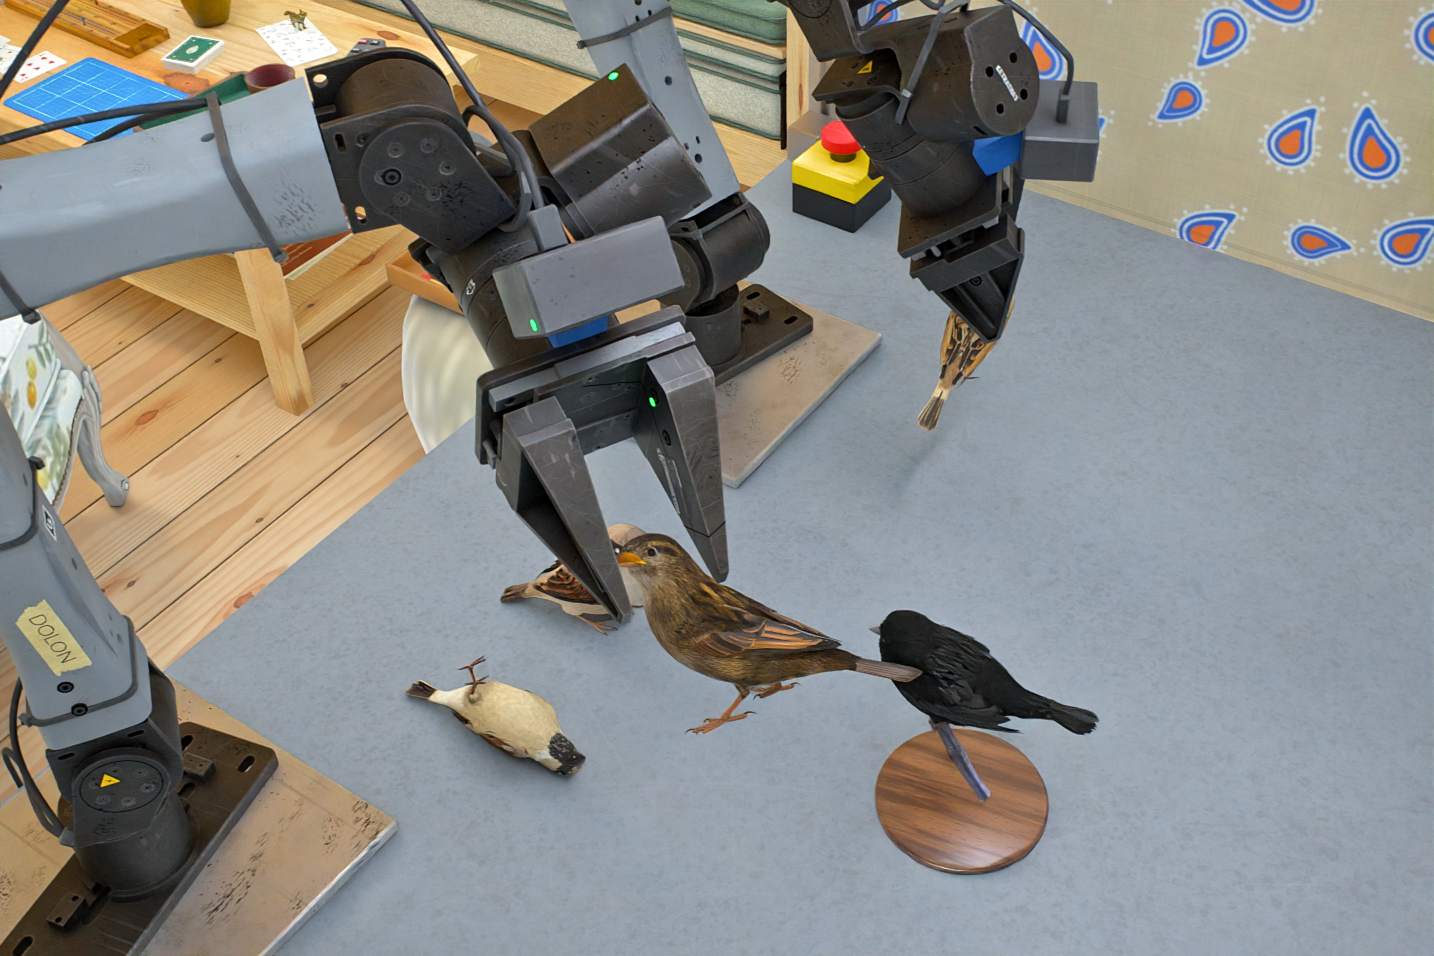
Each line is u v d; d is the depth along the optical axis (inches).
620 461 49.23
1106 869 38.24
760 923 37.40
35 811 37.49
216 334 111.75
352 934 37.44
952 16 37.82
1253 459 48.61
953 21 37.23
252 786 39.62
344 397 106.40
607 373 28.35
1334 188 52.63
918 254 41.28
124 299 115.02
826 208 57.83
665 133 29.13
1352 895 37.57
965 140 38.26
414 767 40.92
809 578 45.43
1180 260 56.19
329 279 106.08
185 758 39.84
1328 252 54.10
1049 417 50.25
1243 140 53.52
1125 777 40.17
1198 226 56.44
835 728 41.51
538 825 39.54
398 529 47.28
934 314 54.26
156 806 35.34
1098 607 44.37
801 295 55.22
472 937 37.31
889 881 38.14
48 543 30.78
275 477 100.81
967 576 45.34
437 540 46.90
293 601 45.26
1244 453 48.82
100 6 109.90
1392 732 41.00
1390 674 42.39
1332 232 53.58
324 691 42.83
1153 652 43.13
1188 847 38.63
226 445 103.15
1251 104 52.61
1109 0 53.39
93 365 109.53
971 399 50.98
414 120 26.91
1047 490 47.84
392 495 48.35
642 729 41.64
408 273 92.49
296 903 37.60
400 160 27.23
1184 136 54.71
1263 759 40.48
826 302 54.90
